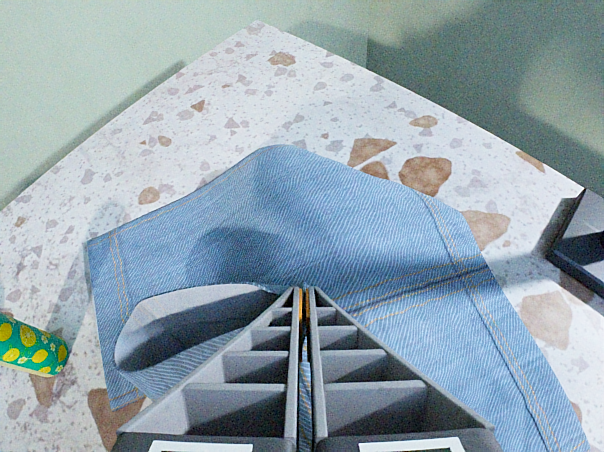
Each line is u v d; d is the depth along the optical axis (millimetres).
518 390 172
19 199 262
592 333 185
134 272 221
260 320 116
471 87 639
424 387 79
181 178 257
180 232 232
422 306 179
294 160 219
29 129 329
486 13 521
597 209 209
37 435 179
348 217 196
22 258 236
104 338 202
